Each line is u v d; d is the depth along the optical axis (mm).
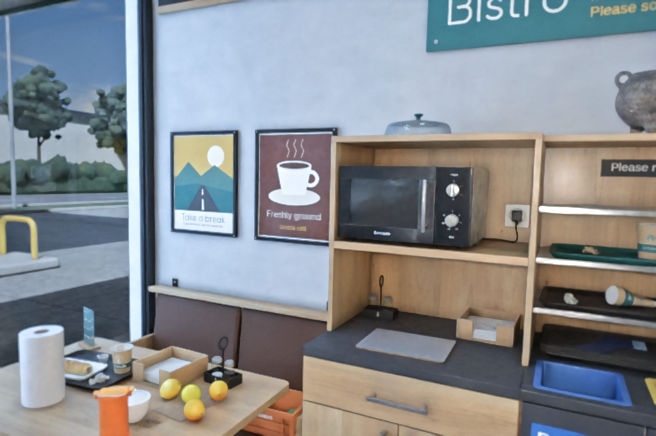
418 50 1908
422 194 1511
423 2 1886
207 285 2475
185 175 2473
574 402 1215
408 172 1568
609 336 1639
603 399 1218
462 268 1870
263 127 2256
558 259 1459
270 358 2238
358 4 2006
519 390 1272
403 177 1577
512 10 1729
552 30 1678
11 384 1673
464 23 1806
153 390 1652
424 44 1896
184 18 2419
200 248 2479
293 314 2165
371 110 2013
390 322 1837
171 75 2484
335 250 1704
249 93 2278
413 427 1414
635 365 1395
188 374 1715
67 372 1756
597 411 1193
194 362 1738
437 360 1445
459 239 1510
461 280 1875
